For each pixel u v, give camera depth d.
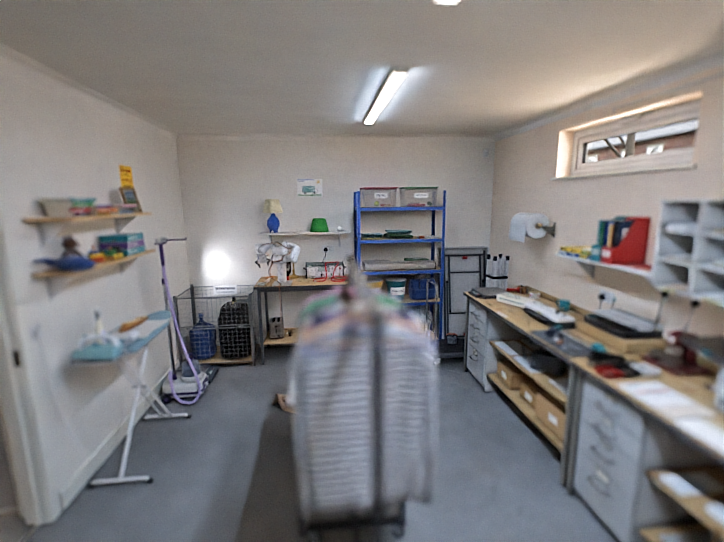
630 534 1.928
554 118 3.486
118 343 2.284
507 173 4.404
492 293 3.698
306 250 4.692
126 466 2.675
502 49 1.974
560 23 1.690
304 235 4.658
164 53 1.981
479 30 1.749
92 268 2.216
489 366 3.612
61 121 2.404
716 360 1.770
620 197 2.763
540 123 3.706
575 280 3.277
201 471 2.615
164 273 3.365
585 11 1.585
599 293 2.985
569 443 2.378
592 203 3.047
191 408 3.414
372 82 2.499
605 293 2.916
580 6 1.543
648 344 2.338
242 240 4.594
